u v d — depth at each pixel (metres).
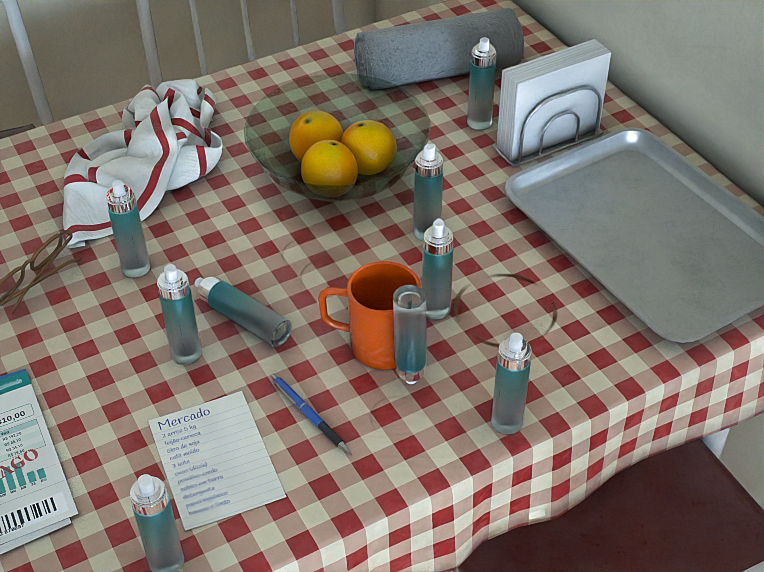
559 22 1.771
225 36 2.204
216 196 1.486
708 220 1.444
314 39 2.316
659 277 1.372
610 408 1.235
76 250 1.415
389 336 1.231
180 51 2.174
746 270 1.380
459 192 1.488
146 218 1.457
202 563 1.102
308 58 1.709
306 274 1.382
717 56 1.479
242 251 1.412
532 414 1.228
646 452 1.338
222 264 1.396
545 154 1.538
